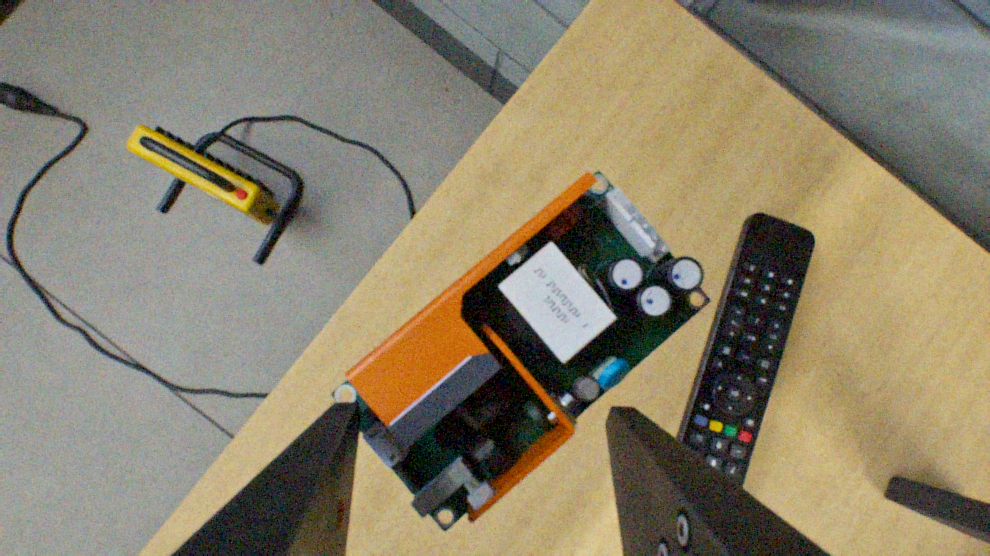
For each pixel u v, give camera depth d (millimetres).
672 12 496
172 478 1181
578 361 209
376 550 449
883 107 627
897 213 498
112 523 1167
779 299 463
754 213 468
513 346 206
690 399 457
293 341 1216
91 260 1199
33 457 1165
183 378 1196
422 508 193
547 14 890
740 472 452
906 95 596
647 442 170
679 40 495
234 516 124
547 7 875
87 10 1232
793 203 492
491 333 193
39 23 1223
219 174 983
